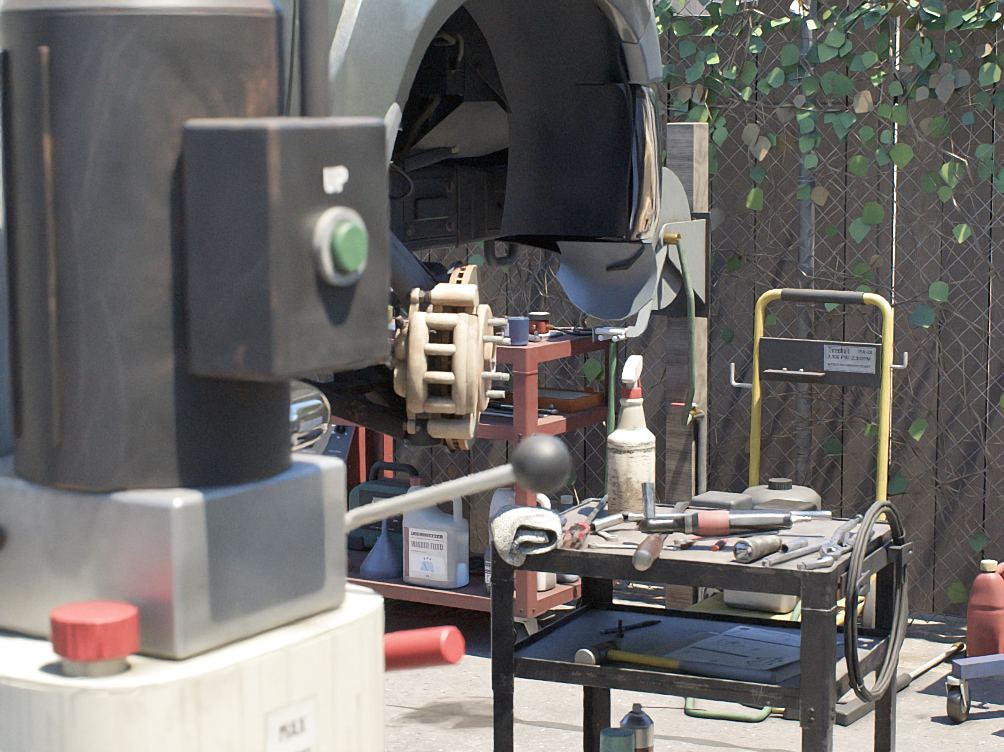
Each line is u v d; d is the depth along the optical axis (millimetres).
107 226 1222
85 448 1242
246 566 1272
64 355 1240
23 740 1212
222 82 1230
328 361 1234
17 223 1256
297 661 1289
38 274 1244
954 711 5439
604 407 6333
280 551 1299
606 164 3879
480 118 3916
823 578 3648
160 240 1224
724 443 6565
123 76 1211
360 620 1345
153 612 1235
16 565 1287
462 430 3437
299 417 2820
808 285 6374
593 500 4306
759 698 3728
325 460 1341
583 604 4306
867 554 3871
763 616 5810
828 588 3651
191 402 1241
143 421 1236
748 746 5287
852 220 6317
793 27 6320
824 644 3662
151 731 1201
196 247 1215
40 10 1222
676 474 6454
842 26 6177
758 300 6203
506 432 5996
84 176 1221
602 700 4353
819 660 3668
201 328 1220
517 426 5967
